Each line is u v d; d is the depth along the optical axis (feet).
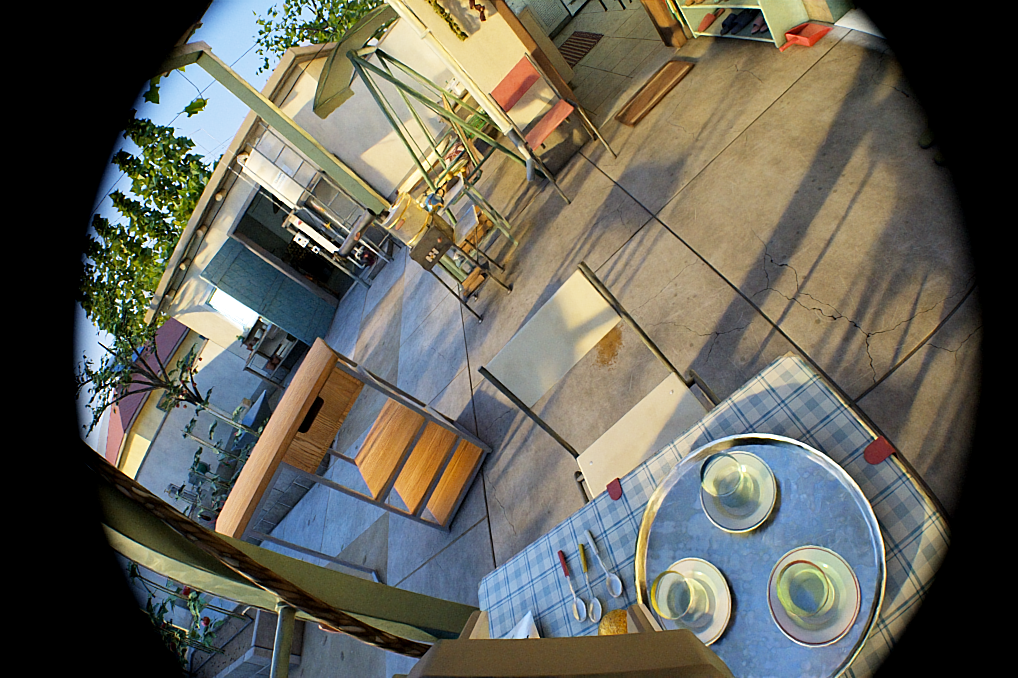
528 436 6.803
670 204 7.140
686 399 3.431
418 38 17.001
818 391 1.844
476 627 0.564
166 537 2.534
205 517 13.970
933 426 3.096
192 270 20.291
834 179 4.989
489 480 6.952
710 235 6.127
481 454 7.165
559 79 9.733
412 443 6.347
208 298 21.433
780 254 5.100
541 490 6.037
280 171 16.411
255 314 22.662
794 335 4.485
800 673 1.356
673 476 2.120
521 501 6.207
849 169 4.881
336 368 5.513
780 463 1.812
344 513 10.194
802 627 1.408
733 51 8.071
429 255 8.906
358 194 9.782
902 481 1.429
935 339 3.369
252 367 24.583
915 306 3.639
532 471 6.352
